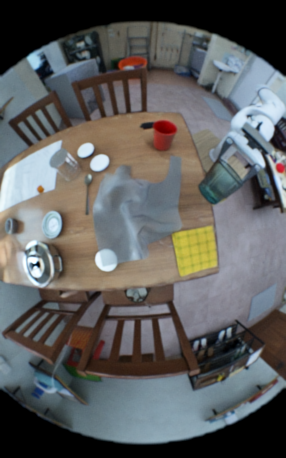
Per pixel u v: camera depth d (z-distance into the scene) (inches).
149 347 43.81
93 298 31.85
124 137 17.44
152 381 28.72
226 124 49.44
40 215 16.83
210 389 17.19
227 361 26.82
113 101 20.56
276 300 44.24
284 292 43.19
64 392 11.25
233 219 46.57
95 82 13.66
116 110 23.64
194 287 45.28
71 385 20.95
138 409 13.54
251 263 45.62
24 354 14.00
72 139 17.51
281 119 21.59
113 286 16.36
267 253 45.80
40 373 12.17
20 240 16.63
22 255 16.50
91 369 9.92
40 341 12.51
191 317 44.60
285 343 15.56
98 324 20.18
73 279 16.38
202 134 25.29
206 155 24.94
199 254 16.35
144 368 10.94
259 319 43.83
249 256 45.78
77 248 16.60
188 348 13.38
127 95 19.49
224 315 44.50
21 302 23.48
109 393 21.31
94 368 10.23
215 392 14.60
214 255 16.30
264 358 17.56
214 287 45.22
